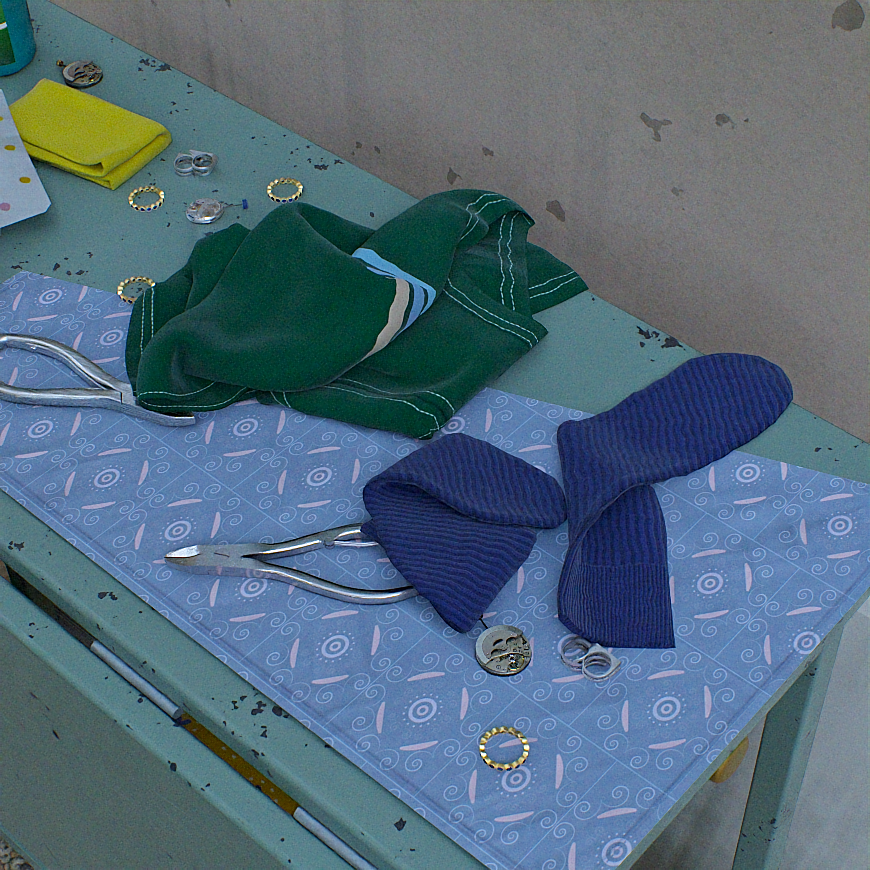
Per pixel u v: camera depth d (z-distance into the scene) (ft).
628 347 2.926
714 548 2.593
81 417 2.833
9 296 3.068
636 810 2.258
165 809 2.591
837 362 3.407
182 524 2.652
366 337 2.814
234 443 2.780
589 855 2.210
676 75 3.273
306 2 3.964
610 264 3.732
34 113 3.404
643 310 3.741
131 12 4.526
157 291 2.994
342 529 2.609
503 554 2.523
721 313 3.568
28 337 2.945
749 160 3.265
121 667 2.548
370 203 3.231
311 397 2.807
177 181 3.299
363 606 2.524
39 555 2.630
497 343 2.843
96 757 2.701
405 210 3.105
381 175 4.147
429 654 2.457
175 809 2.550
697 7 3.137
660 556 2.560
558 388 2.859
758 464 2.721
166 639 2.507
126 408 2.820
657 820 2.246
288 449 2.768
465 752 2.332
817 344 3.419
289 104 4.251
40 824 3.323
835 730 3.710
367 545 2.596
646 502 2.631
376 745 2.343
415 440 2.777
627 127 3.450
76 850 3.228
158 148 3.361
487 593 2.480
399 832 2.266
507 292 2.982
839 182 3.136
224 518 2.659
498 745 2.339
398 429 2.758
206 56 4.392
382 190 3.259
